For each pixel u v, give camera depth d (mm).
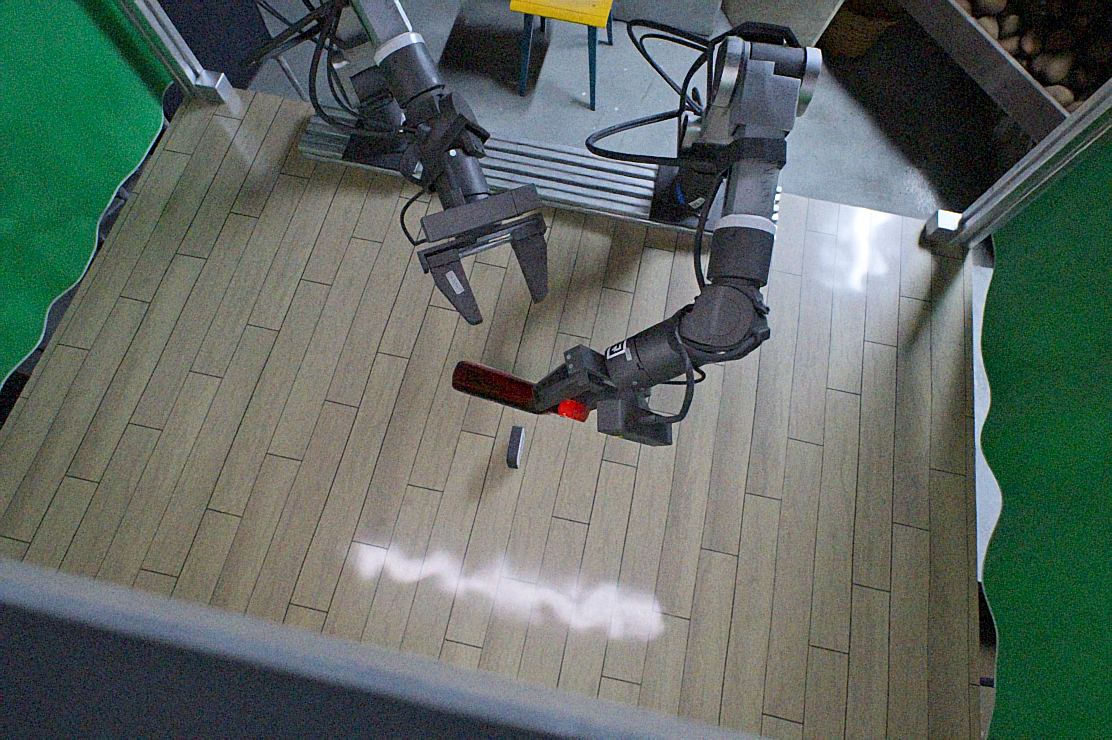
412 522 835
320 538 825
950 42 1727
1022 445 813
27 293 888
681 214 973
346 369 908
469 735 56
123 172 1002
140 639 58
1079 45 1576
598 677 776
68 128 896
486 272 970
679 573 822
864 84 2225
